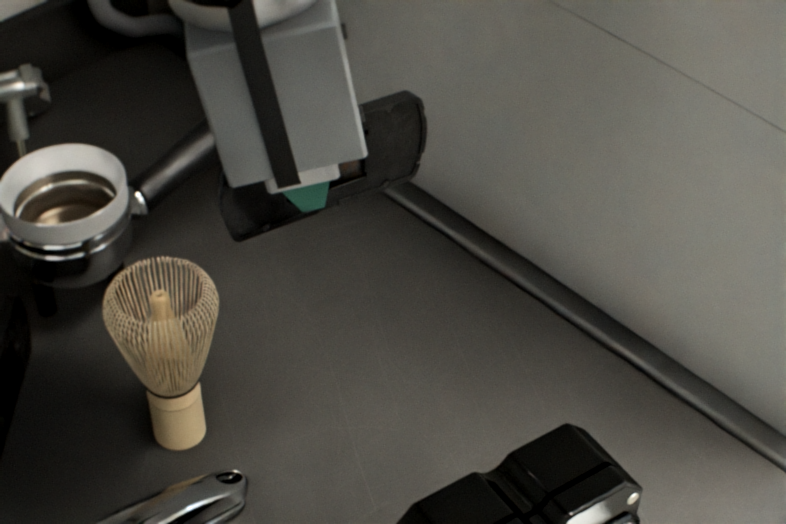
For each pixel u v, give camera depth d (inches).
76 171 28.74
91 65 36.48
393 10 30.10
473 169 31.21
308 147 19.24
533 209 30.46
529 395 29.36
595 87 26.97
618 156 27.60
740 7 23.26
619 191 28.15
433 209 33.67
